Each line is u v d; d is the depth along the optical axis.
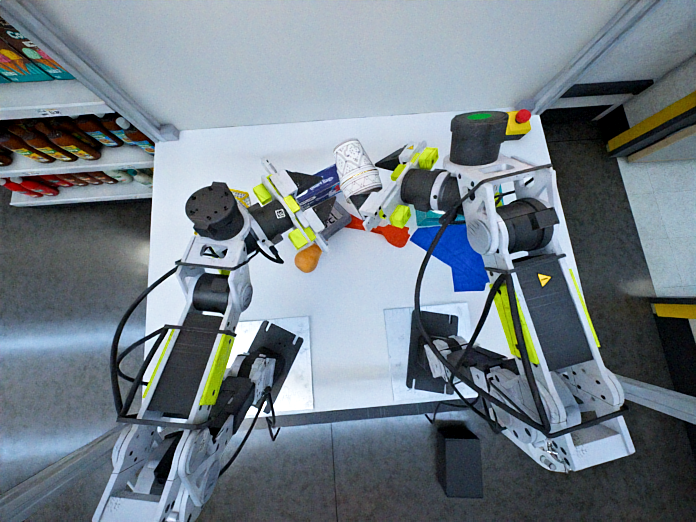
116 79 0.630
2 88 0.838
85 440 1.388
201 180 0.798
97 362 1.459
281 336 0.699
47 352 1.467
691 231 1.610
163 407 0.289
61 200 1.494
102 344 1.476
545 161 0.814
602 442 0.249
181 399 0.294
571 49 0.652
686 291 1.543
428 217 0.692
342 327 0.722
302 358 0.699
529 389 0.266
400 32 0.572
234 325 0.367
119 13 0.491
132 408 1.417
